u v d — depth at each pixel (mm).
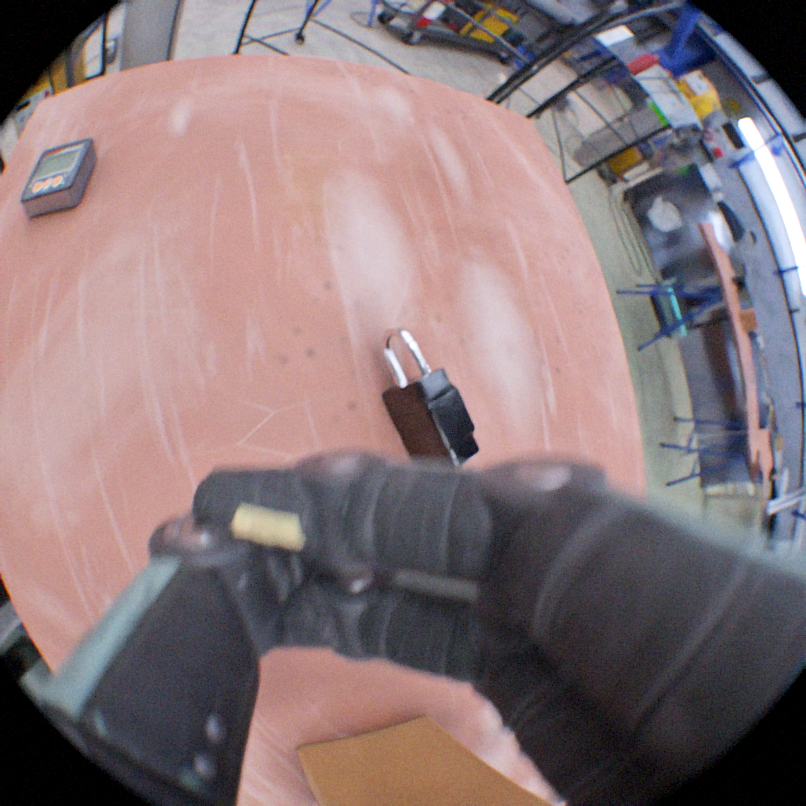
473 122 358
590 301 407
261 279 216
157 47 459
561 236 399
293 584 70
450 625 60
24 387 123
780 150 911
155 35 397
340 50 1321
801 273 1249
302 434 218
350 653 69
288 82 238
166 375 180
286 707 174
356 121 270
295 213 232
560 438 338
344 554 66
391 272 265
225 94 206
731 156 1429
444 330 282
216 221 202
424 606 65
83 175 135
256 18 1061
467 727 242
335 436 228
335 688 196
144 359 173
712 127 1404
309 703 183
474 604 63
